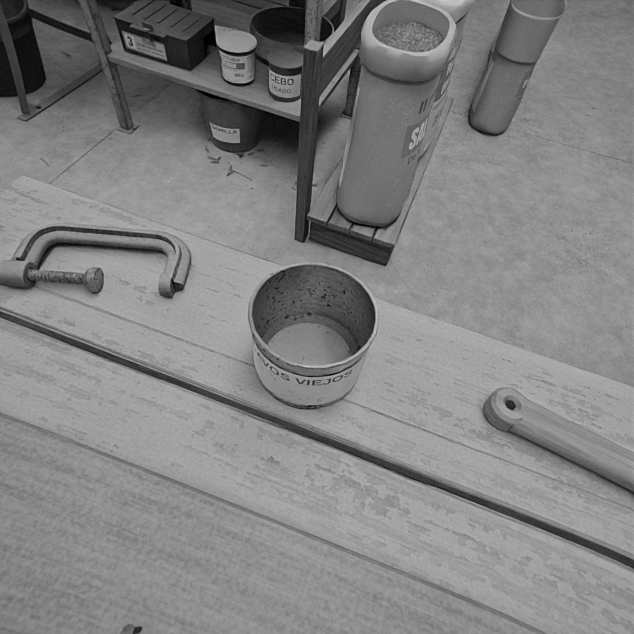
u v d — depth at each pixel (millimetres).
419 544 331
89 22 1484
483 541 336
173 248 446
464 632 283
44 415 356
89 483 309
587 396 417
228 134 1694
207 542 296
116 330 405
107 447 347
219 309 430
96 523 296
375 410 387
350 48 1299
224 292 442
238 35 1486
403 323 443
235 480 342
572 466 377
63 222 471
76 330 401
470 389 409
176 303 429
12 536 289
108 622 269
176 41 1490
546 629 310
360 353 325
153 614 272
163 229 481
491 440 383
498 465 371
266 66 1630
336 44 1167
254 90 1533
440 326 446
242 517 306
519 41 1718
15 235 455
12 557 283
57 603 272
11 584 276
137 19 1511
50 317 406
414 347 428
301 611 280
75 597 274
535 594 321
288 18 1749
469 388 409
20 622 268
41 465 313
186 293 436
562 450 367
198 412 370
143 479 314
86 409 362
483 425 390
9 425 326
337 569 295
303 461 356
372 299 354
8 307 408
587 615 318
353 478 352
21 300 413
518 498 357
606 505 362
